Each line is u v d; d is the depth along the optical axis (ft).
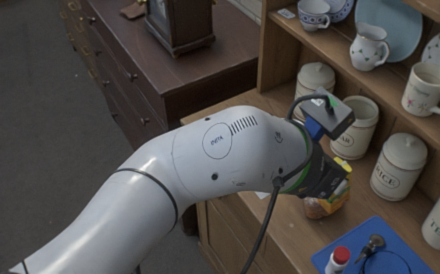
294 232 3.447
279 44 4.291
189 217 6.202
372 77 3.210
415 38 3.009
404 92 2.935
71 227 1.425
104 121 8.539
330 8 3.516
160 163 1.706
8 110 8.828
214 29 5.041
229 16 5.247
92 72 8.788
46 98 9.072
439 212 3.109
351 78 3.261
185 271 6.282
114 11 5.390
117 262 1.378
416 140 3.385
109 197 1.531
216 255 5.808
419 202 3.623
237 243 4.632
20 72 9.753
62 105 8.901
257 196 3.703
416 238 3.377
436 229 3.183
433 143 2.771
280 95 4.627
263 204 3.644
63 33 10.883
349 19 3.670
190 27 4.450
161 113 4.704
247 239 4.226
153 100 4.791
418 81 2.724
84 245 1.332
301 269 3.219
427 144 3.441
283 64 4.537
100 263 1.318
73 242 1.333
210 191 1.675
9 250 6.518
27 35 10.880
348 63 3.335
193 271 6.281
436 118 2.891
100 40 6.200
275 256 3.713
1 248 6.541
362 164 3.935
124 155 7.898
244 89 4.978
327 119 1.883
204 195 1.712
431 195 3.625
